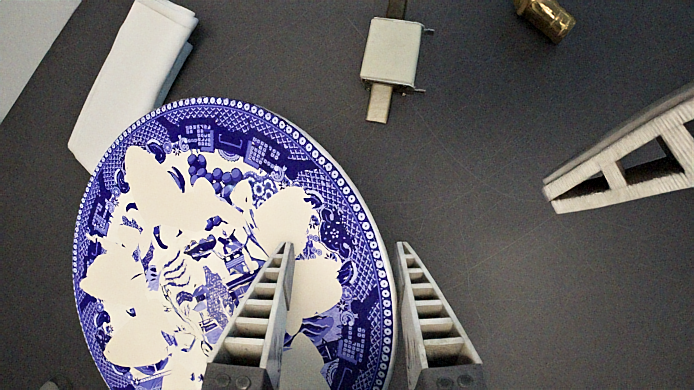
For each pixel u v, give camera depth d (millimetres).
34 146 433
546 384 304
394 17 329
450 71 335
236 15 377
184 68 385
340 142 350
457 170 331
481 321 320
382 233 340
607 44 306
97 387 394
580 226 307
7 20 385
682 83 291
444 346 106
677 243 286
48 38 429
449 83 335
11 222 436
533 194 317
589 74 310
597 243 303
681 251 285
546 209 315
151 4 314
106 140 362
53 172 422
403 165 339
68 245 410
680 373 280
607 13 307
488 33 330
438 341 106
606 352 294
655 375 284
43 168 427
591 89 309
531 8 292
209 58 380
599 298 299
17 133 442
